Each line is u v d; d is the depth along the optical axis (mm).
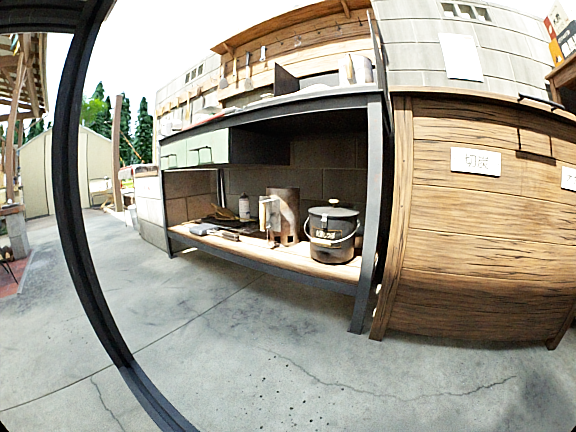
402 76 854
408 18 721
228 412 332
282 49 1089
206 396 369
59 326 396
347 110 667
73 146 174
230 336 621
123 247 1340
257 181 1460
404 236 498
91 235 1544
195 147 890
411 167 461
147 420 241
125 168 1675
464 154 383
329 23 899
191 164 925
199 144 871
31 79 1047
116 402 250
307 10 859
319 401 377
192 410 316
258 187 1465
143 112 31837
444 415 240
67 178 178
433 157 432
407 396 341
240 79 1296
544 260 267
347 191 1146
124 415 224
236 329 660
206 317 710
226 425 293
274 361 522
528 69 408
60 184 164
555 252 241
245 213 1301
